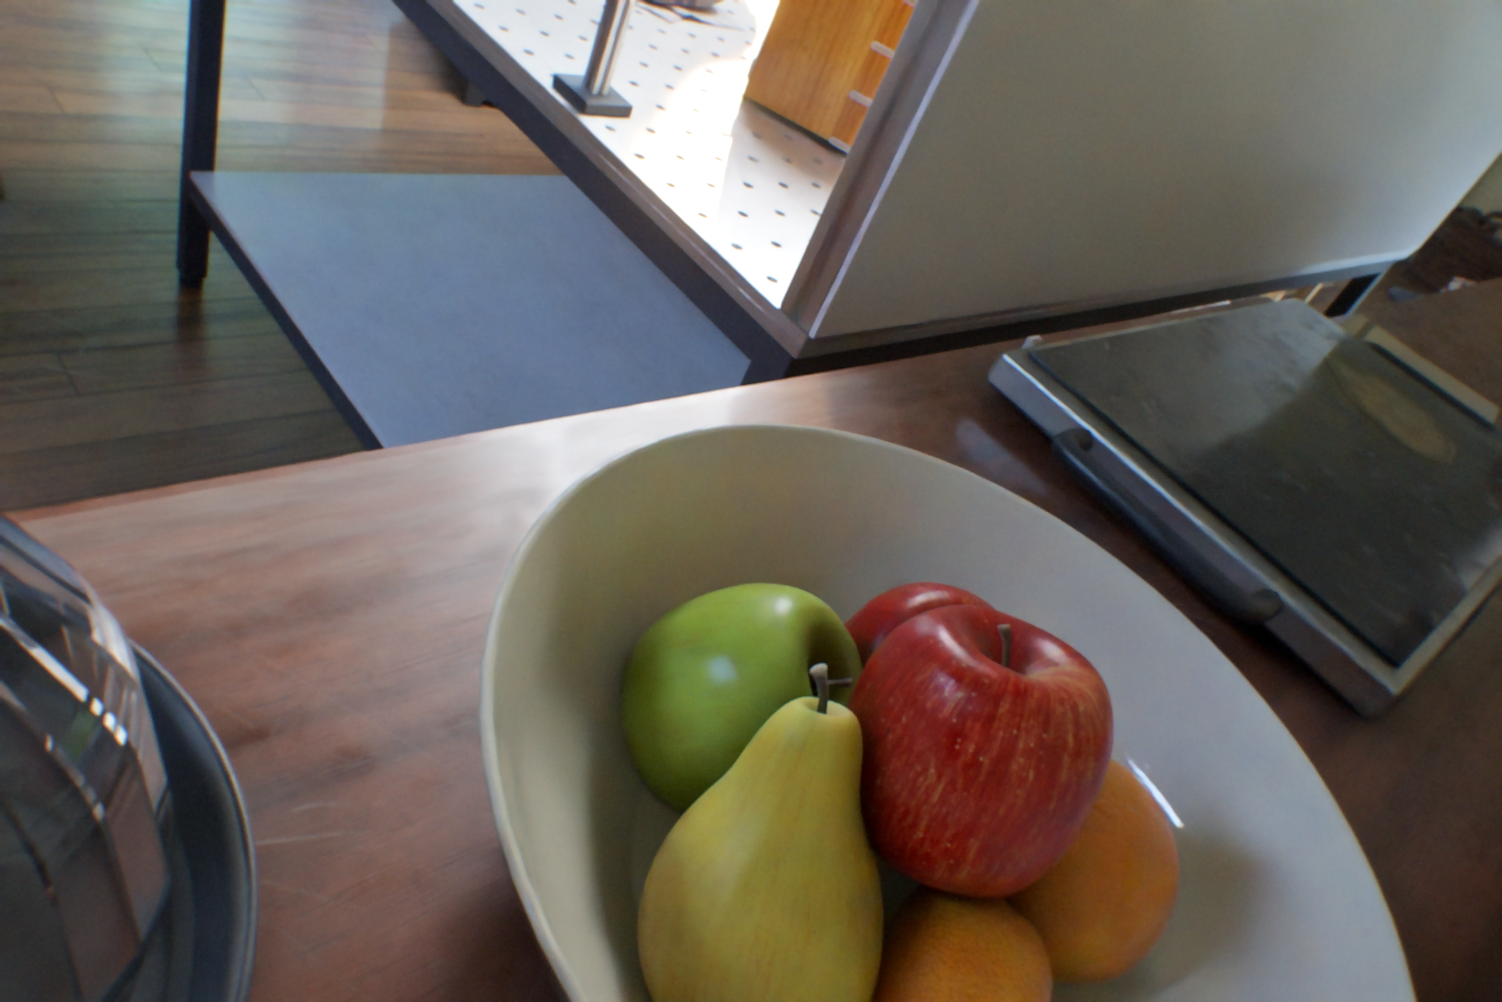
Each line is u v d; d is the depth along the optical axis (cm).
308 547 39.1
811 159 115.7
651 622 37.6
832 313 84.0
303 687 34.8
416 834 32.5
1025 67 77.5
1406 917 47.5
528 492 45.9
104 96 222.8
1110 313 129.7
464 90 286.4
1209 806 38.2
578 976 26.8
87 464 151.3
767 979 26.2
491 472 46.0
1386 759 56.4
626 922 31.2
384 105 269.0
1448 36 134.7
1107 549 61.4
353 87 269.8
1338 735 56.3
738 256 90.8
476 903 31.7
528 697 30.5
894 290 87.8
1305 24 104.0
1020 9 72.2
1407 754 57.5
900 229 81.8
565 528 32.1
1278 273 162.4
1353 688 56.2
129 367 168.4
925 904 30.2
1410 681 56.1
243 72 253.5
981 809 27.1
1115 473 63.4
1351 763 54.8
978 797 27.0
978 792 27.0
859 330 88.7
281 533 39.1
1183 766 39.3
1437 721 61.4
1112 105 90.0
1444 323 146.0
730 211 97.1
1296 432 75.1
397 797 33.2
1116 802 33.1
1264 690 56.8
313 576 38.2
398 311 166.9
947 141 77.6
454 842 32.8
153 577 35.7
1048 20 75.3
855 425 60.8
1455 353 135.9
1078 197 98.0
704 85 120.1
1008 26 72.7
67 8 243.9
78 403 158.9
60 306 172.5
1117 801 33.1
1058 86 82.3
